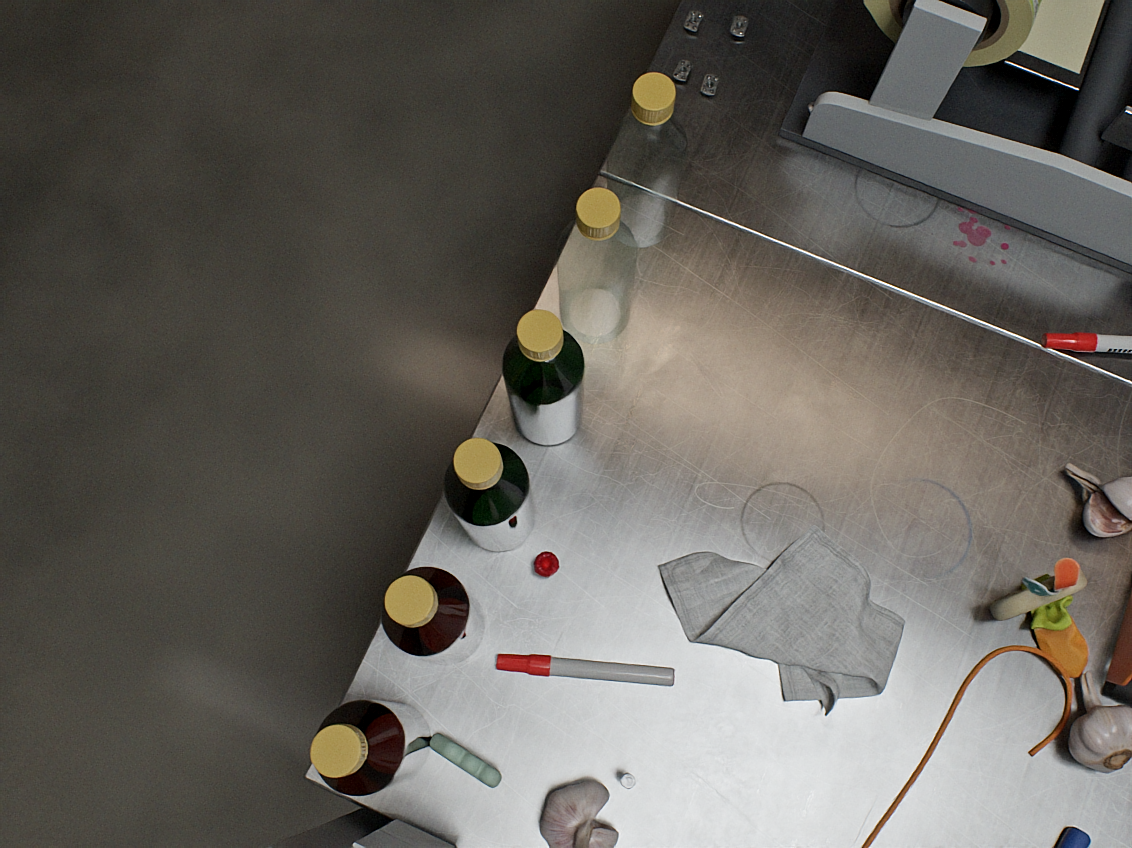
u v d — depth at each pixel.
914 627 0.830
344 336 1.792
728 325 0.894
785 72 0.954
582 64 1.923
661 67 0.955
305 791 1.609
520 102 1.903
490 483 0.676
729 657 0.825
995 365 0.884
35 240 1.836
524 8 1.952
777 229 0.916
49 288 1.814
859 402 0.876
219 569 1.693
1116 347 0.875
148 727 1.633
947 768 0.804
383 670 0.822
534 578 0.840
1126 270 0.903
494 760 0.806
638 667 0.809
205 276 1.819
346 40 1.935
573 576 0.840
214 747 1.625
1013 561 0.843
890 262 0.908
